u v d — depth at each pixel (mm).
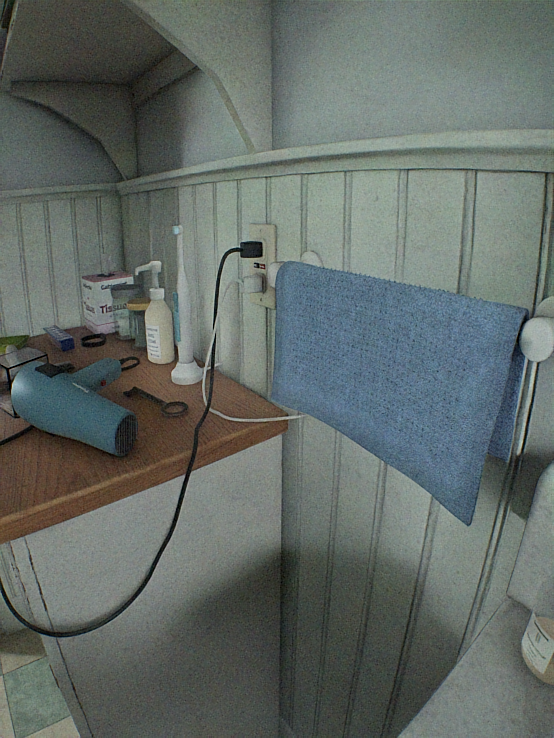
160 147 929
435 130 402
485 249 375
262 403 691
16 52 658
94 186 1096
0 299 1019
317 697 763
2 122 923
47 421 541
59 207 1065
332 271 463
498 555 411
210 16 502
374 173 464
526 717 260
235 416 649
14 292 1037
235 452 608
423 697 527
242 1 524
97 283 1016
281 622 824
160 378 788
